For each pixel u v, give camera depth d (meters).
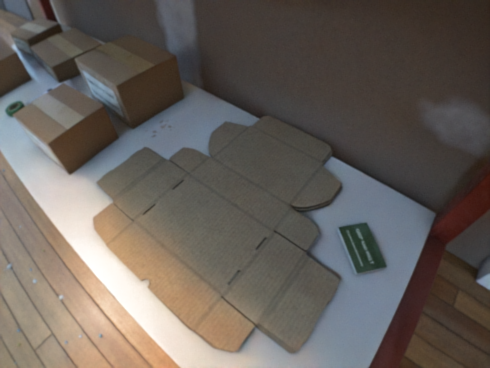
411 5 0.414
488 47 0.374
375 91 0.561
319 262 0.513
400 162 0.631
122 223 0.544
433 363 0.532
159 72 0.697
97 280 0.640
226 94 0.885
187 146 0.695
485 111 0.439
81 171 0.642
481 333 0.562
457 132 0.498
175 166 0.638
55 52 0.886
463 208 0.474
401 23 0.444
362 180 0.635
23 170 0.642
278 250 0.514
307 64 0.626
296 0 0.539
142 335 0.570
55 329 0.565
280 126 0.729
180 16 0.781
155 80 0.701
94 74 0.673
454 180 0.564
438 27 0.409
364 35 0.500
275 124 0.733
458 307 0.604
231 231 0.537
